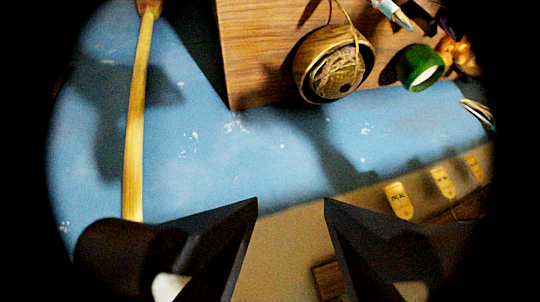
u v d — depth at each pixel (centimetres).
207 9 53.0
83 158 29.3
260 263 24.7
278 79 31.7
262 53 26.7
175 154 31.1
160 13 46.5
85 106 34.3
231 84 30.0
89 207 25.8
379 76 37.9
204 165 30.6
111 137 31.6
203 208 27.5
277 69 29.9
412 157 34.2
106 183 27.8
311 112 37.3
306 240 26.5
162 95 36.6
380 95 41.1
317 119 36.6
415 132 37.1
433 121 39.1
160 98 36.2
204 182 29.3
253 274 24.1
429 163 33.9
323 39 23.3
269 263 24.8
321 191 30.0
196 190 28.6
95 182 27.7
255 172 30.6
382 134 36.1
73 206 25.5
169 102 35.9
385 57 33.4
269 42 25.5
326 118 36.8
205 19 50.3
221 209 7.8
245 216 8.6
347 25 24.3
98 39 44.7
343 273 7.1
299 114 36.8
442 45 32.2
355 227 6.2
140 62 33.8
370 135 35.8
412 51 30.6
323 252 25.9
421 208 29.7
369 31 27.6
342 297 23.3
